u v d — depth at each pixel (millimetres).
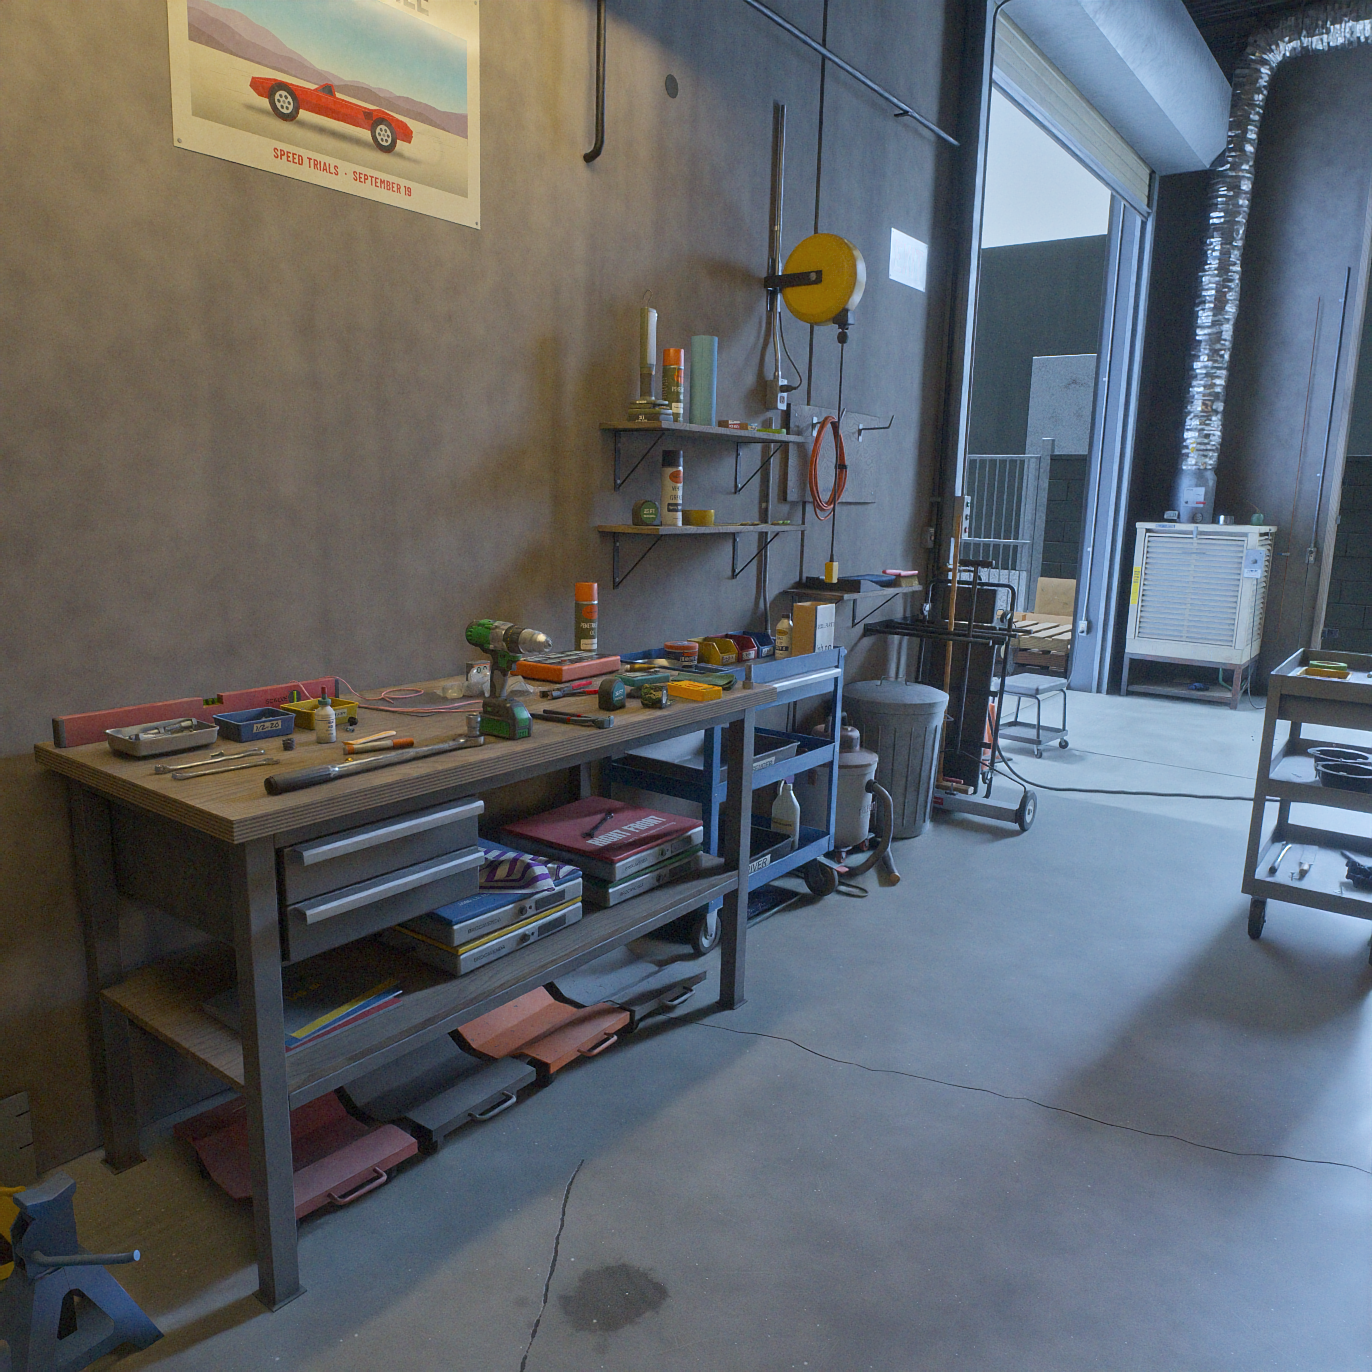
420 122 2462
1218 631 7230
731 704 2568
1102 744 6083
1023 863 4050
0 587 1885
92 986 2038
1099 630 7628
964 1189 2118
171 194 2030
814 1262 1905
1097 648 7654
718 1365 1671
